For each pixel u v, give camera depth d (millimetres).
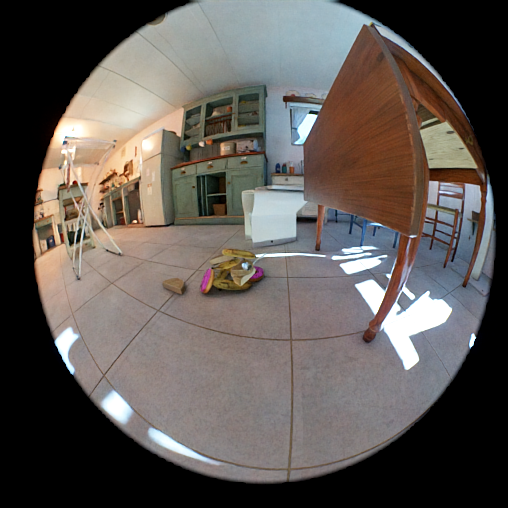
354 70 113
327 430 74
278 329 360
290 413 129
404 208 116
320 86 1341
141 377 131
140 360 174
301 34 423
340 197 336
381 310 226
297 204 999
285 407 144
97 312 223
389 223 150
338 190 346
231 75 1176
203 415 109
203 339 308
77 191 494
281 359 264
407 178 102
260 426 104
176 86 1080
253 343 313
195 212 1805
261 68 1081
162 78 779
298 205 1010
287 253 902
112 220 2118
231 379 207
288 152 1875
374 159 167
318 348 281
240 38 511
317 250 929
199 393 157
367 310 369
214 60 807
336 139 308
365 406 92
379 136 137
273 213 981
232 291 537
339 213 2040
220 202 2192
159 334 281
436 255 595
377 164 162
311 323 371
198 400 140
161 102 1294
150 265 683
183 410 105
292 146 1838
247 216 1131
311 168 650
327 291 513
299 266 732
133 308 339
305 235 1288
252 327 369
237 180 1626
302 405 143
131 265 646
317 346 288
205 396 154
